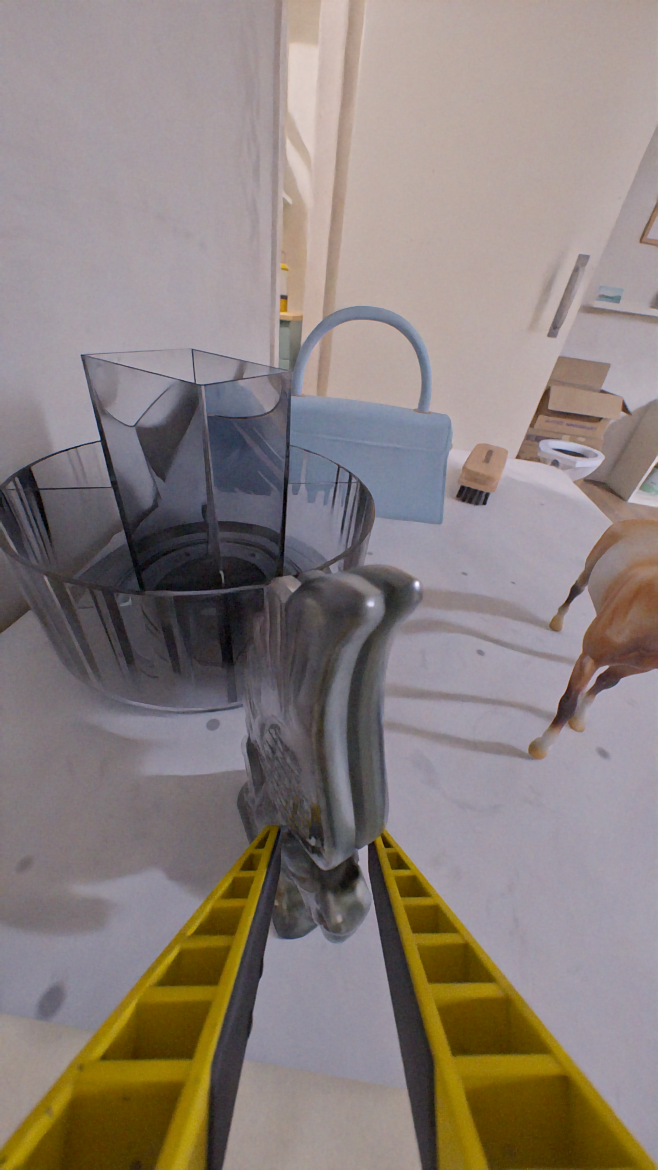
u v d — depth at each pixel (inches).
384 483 17.80
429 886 3.54
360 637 2.51
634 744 9.98
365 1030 5.51
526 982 6.12
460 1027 2.34
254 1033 5.36
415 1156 3.94
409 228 50.51
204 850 7.00
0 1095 3.94
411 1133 4.05
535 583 15.65
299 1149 3.90
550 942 6.55
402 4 40.12
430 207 49.09
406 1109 4.17
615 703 11.02
